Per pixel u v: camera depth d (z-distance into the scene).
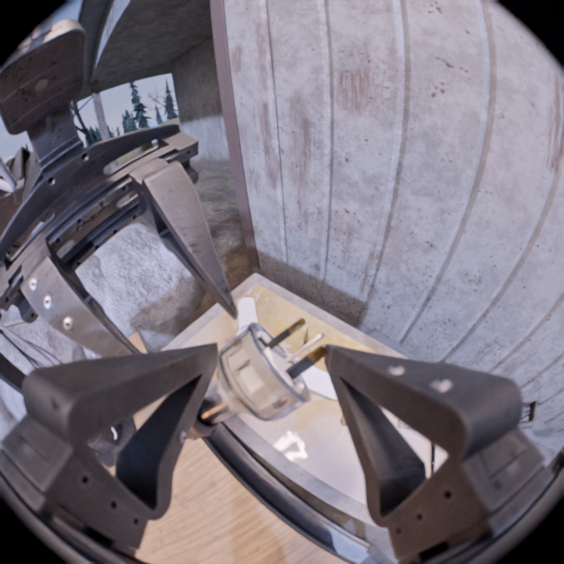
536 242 0.317
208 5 0.867
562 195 0.189
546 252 0.298
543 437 0.378
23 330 0.695
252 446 0.298
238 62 0.567
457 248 0.534
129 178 0.092
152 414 0.058
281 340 0.081
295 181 0.815
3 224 0.076
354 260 0.860
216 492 0.307
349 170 0.642
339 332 0.446
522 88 0.126
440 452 0.239
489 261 0.469
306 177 0.771
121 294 1.118
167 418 0.058
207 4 0.841
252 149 0.842
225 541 0.217
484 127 0.288
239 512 0.275
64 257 0.085
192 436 0.078
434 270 0.635
